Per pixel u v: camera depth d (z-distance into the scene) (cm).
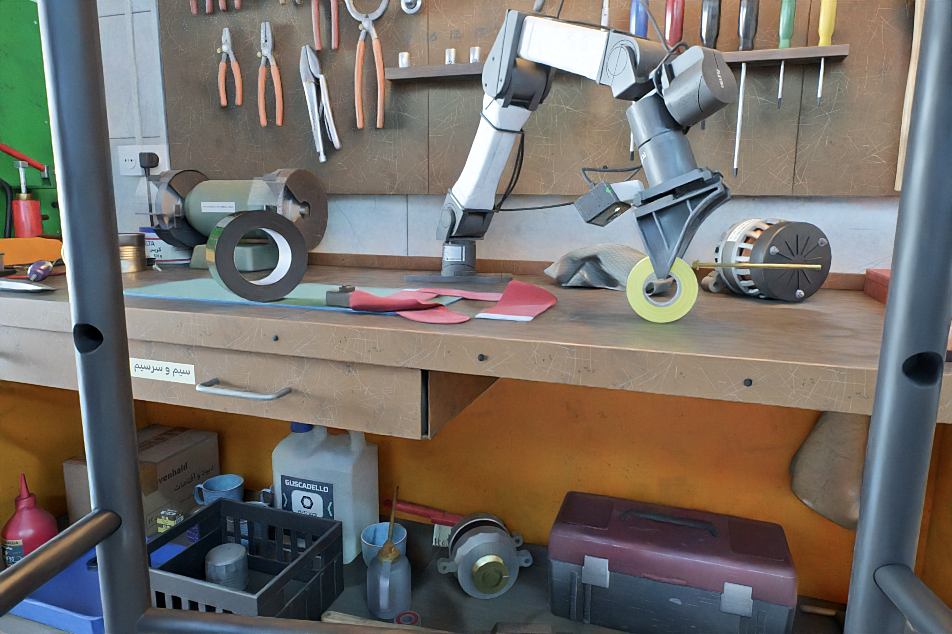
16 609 107.4
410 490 141.7
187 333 77.2
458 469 136.7
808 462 108.2
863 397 53.3
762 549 100.8
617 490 125.3
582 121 113.6
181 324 77.3
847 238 105.8
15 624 106.1
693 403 117.5
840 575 113.8
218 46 136.8
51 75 34.6
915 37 93.4
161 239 132.8
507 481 133.2
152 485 134.4
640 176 111.8
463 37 118.4
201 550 117.1
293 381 74.7
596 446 125.3
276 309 79.9
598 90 111.8
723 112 105.7
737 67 103.6
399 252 134.4
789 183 104.1
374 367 70.6
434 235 131.0
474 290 100.2
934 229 30.7
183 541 132.8
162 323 78.3
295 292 93.4
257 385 76.7
